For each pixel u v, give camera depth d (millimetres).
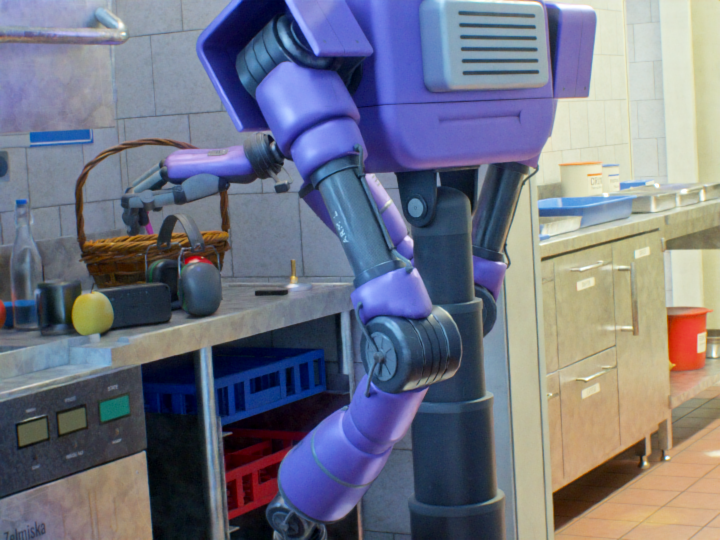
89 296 2926
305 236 3629
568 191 6135
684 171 7935
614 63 6916
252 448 3599
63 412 2609
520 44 2615
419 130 2471
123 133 3871
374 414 2295
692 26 7895
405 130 2443
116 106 3879
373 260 2267
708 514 4760
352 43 2349
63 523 2611
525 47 2626
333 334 3618
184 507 3181
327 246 3602
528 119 2721
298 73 2318
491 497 2679
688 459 5531
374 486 3604
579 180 6104
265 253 3691
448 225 2630
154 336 2877
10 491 2494
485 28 2534
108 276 3453
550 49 2830
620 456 5652
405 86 2444
